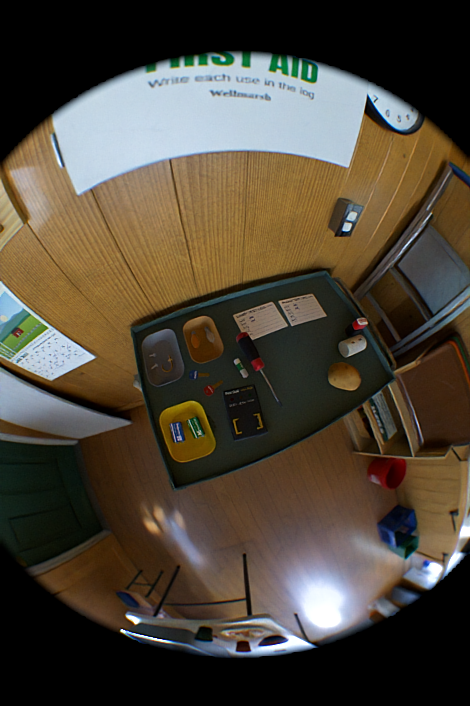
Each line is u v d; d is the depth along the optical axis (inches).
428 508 19.29
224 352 18.12
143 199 8.30
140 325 18.25
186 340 17.62
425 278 17.43
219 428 15.40
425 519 18.50
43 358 14.81
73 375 21.60
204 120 2.76
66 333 14.67
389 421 31.38
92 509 31.77
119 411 45.26
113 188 6.48
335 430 45.24
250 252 16.81
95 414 31.08
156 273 14.74
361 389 16.74
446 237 11.73
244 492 39.16
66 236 7.25
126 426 44.70
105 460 40.10
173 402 16.17
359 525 32.13
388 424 30.88
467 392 11.76
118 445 42.35
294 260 20.02
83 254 9.35
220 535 33.65
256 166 8.52
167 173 7.28
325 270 22.00
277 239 16.20
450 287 13.48
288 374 17.35
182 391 16.58
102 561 17.16
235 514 36.54
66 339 15.05
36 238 5.54
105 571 14.53
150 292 16.42
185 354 17.98
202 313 19.83
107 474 38.44
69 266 9.34
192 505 37.22
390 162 6.82
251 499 38.36
